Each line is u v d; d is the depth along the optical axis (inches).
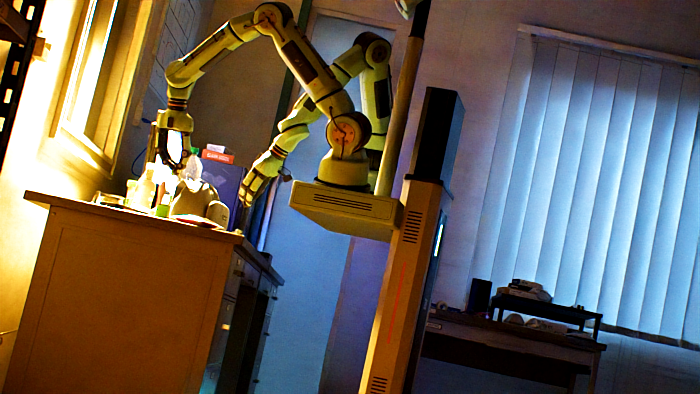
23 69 74.51
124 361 133.31
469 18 241.55
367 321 232.14
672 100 236.58
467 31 241.14
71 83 148.71
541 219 232.82
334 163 130.08
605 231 232.54
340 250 235.94
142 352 133.48
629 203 233.30
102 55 165.56
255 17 130.84
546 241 231.62
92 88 164.17
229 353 174.89
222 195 182.40
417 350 135.78
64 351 133.40
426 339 223.04
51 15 136.23
